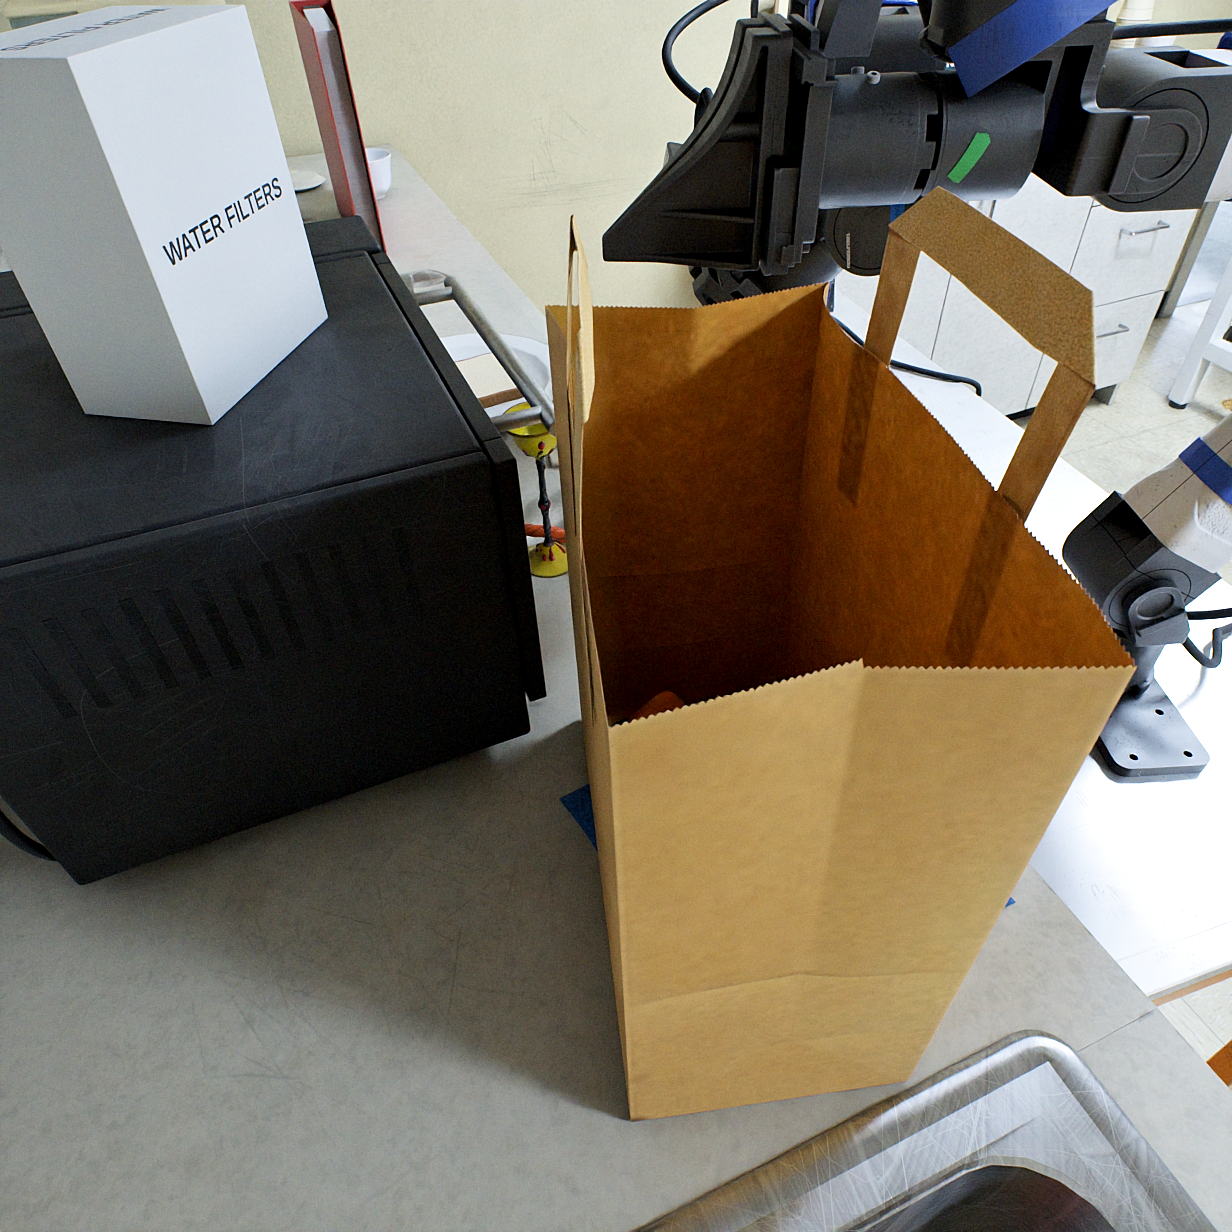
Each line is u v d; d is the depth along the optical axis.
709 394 0.439
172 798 0.481
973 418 0.994
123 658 0.413
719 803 0.249
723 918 0.293
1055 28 0.359
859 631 0.421
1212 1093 0.417
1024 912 0.489
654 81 1.928
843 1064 0.400
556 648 0.660
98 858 0.487
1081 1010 0.448
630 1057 0.359
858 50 0.381
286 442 0.446
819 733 0.241
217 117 0.437
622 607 0.542
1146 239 2.252
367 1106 0.425
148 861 0.504
